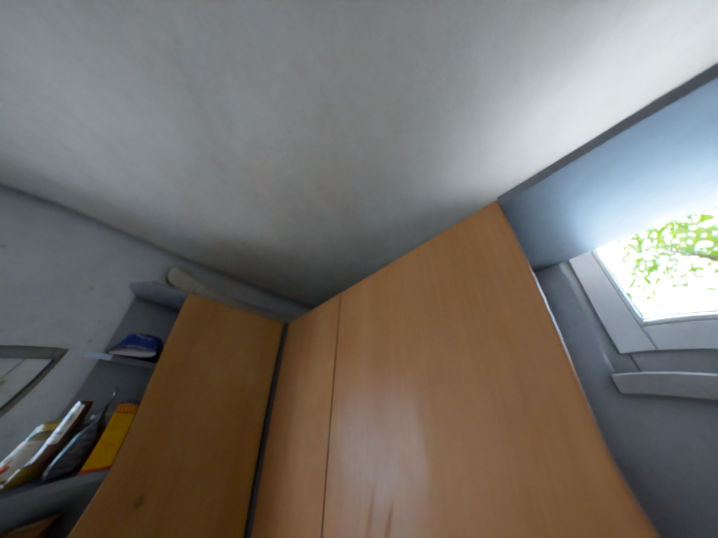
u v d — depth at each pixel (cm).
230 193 63.0
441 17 29.5
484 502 18.9
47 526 44.7
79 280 65.1
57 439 41.8
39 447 41.7
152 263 86.0
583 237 35.2
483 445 21.3
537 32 29.3
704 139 20.1
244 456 64.6
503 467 18.9
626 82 33.2
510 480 18.0
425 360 31.9
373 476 31.0
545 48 30.8
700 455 22.9
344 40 33.0
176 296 71.7
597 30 28.4
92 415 51.0
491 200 61.1
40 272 59.2
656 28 28.3
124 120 42.6
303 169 55.7
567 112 38.5
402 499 25.9
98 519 39.0
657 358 31.5
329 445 42.5
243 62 35.3
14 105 40.9
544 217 32.0
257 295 120.6
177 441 53.4
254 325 85.2
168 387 56.9
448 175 55.1
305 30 31.8
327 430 45.0
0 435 47.8
